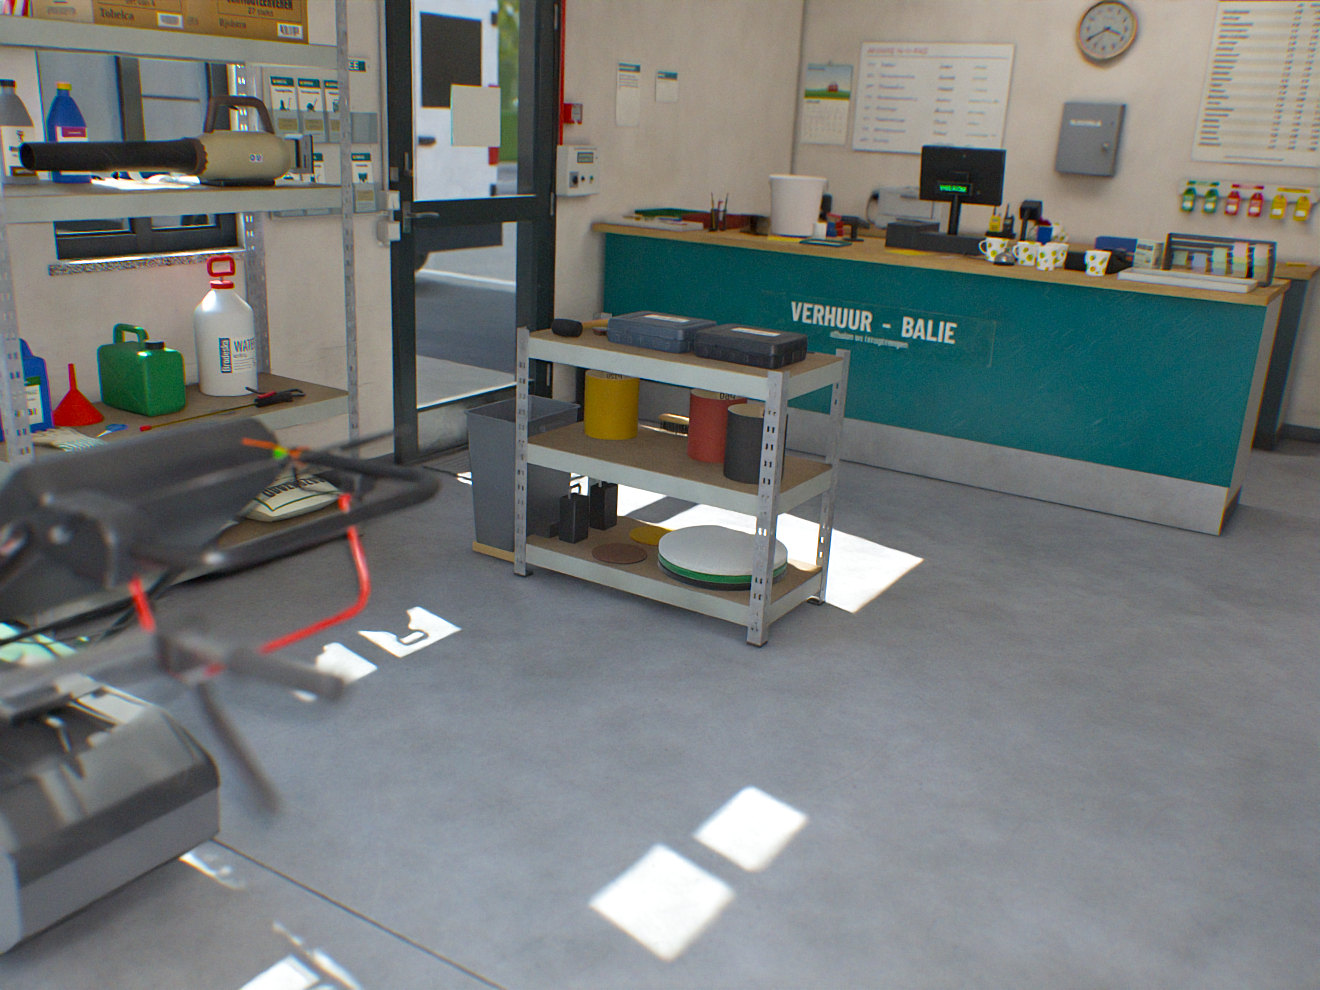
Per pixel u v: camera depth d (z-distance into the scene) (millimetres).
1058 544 4569
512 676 3290
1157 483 4827
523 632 3568
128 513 1539
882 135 7144
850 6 7077
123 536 1519
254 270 4235
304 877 2403
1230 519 4977
